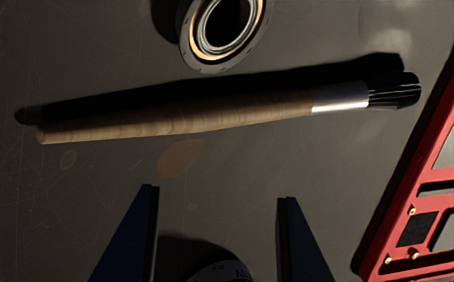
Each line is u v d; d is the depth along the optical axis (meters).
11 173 0.350
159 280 0.422
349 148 0.440
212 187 0.407
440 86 0.449
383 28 0.408
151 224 0.247
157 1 0.341
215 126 0.374
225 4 0.358
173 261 0.420
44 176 0.358
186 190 0.400
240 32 0.358
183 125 0.365
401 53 0.422
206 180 0.403
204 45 0.352
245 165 0.410
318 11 0.383
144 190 0.257
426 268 0.517
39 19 0.321
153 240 0.242
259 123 0.401
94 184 0.373
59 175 0.361
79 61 0.338
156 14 0.344
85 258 0.392
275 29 0.377
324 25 0.389
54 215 0.371
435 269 0.523
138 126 0.356
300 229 0.249
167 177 0.391
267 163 0.417
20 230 0.366
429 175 0.481
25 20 0.318
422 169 0.463
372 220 0.479
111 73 0.348
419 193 0.479
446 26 0.428
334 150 0.435
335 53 0.401
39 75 0.333
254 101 0.381
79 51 0.336
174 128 0.364
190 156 0.391
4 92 0.329
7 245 0.367
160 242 0.409
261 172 0.418
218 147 0.396
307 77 0.401
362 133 0.439
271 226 0.441
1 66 0.323
